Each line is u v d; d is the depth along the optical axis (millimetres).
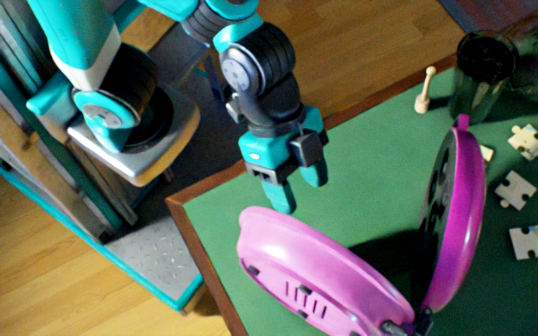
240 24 689
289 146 748
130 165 1026
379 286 664
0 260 1708
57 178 1244
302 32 1965
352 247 909
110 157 1036
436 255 707
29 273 1686
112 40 902
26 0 931
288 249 680
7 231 1744
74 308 1635
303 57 1924
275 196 790
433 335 846
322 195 948
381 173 956
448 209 695
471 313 855
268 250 693
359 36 1943
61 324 1618
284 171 753
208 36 712
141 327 1602
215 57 1533
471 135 752
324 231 923
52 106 1012
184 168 1631
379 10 1981
